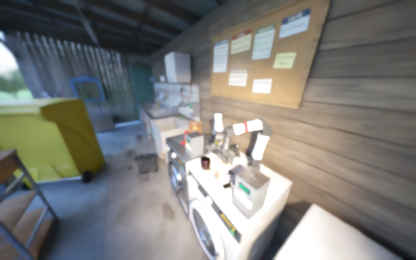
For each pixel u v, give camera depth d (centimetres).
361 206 66.4
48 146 162.7
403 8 47.2
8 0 179.5
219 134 88.6
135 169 225.9
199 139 114.4
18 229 113.2
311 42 69.4
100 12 195.5
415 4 45.3
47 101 162.3
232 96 126.1
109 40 292.1
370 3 52.7
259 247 95.8
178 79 177.7
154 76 375.4
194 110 179.1
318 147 77.6
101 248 120.0
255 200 61.4
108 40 291.2
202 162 96.6
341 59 62.4
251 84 105.8
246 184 62.4
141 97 395.8
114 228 136.1
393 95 52.4
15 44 278.8
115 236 129.2
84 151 194.8
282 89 86.4
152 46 294.5
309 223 65.3
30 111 134.4
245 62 106.5
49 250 118.5
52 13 203.5
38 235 124.6
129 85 422.3
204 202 93.2
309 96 75.8
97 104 390.8
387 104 54.0
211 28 134.6
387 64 52.2
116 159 254.2
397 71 50.6
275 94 91.0
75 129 178.6
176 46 213.0
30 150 160.6
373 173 60.9
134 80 371.0
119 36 257.1
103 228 136.1
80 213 151.3
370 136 59.5
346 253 54.0
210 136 162.3
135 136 357.8
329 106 69.2
